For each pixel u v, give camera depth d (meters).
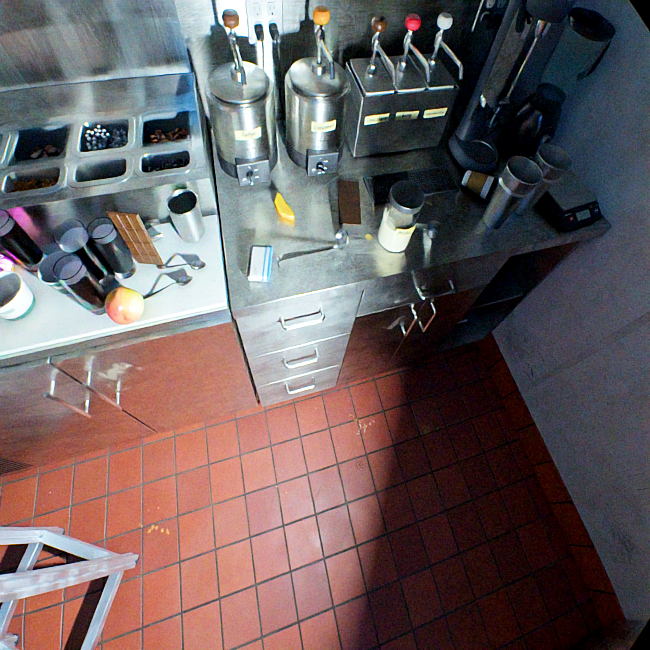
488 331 1.725
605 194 1.075
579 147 1.132
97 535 1.352
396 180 1.069
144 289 0.829
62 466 1.454
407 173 1.092
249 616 1.272
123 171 0.906
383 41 1.072
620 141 1.004
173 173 0.864
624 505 1.177
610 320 1.126
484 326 1.750
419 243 0.961
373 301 1.022
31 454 1.188
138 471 1.468
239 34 0.948
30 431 1.036
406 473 1.547
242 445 1.551
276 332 1.001
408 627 1.291
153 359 0.901
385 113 1.000
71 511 1.383
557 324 1.338
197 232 0.885
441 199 1.052
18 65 0.818
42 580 0.811
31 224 0.827
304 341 1.108
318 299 0.895
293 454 1.550
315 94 0.867
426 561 1.394
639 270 1.013
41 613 1.227
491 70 0.971
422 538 1.433
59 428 1.080
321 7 0.786
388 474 1.540
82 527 1.360
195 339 0.882
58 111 0.929
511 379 1.644
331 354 1.269
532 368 1.507
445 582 1.365
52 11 0.745
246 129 0.875
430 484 1.532
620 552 1.217
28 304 0.767
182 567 1.325
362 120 0.997
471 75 1.257
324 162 1.001
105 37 0.825
